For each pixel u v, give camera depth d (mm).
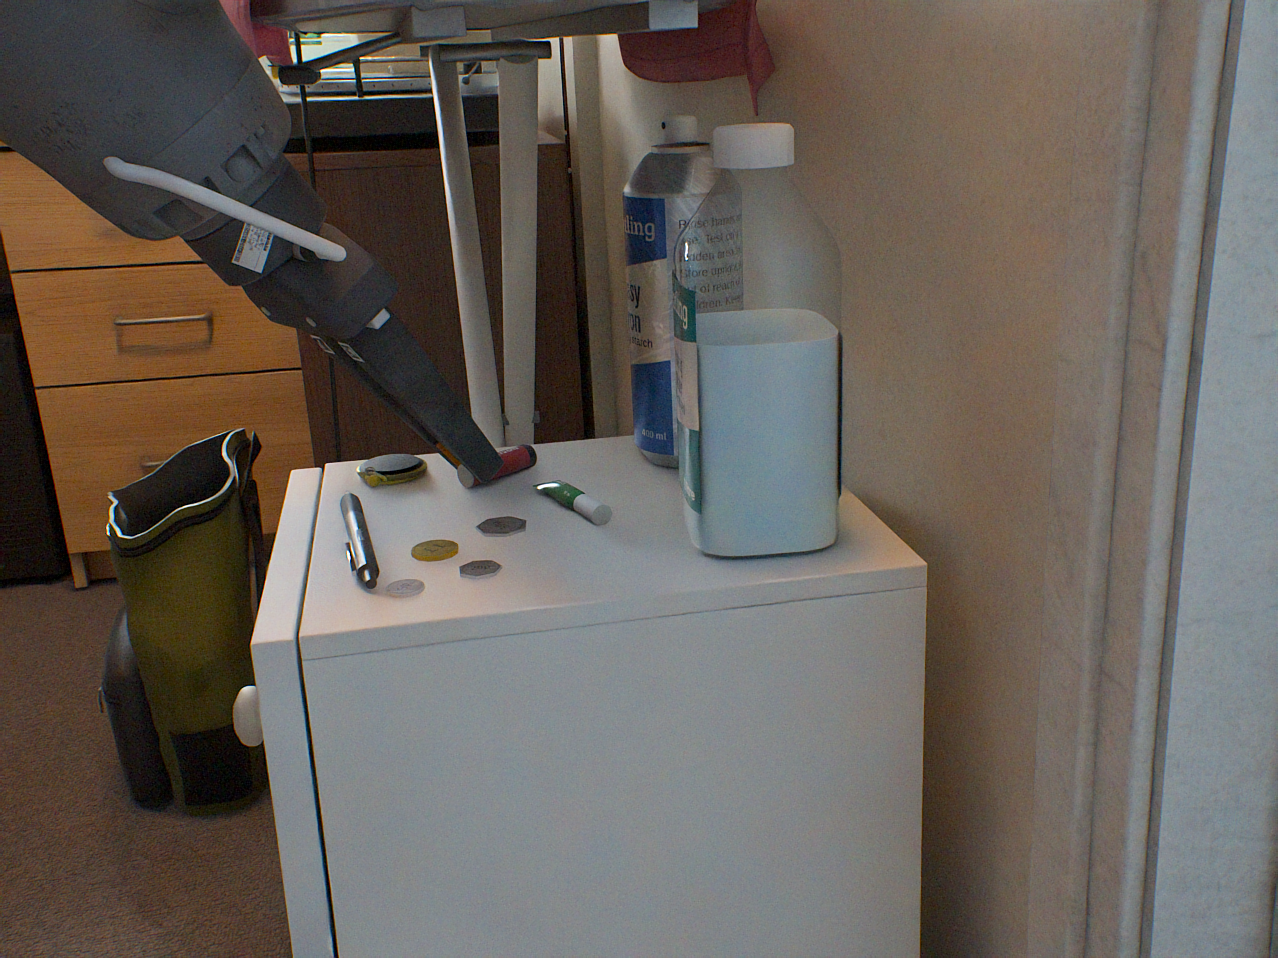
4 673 1883
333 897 598
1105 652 502
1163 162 434
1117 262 455
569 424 1750
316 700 567
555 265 1680
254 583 2156
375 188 1609
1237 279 432
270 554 2225
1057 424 505
